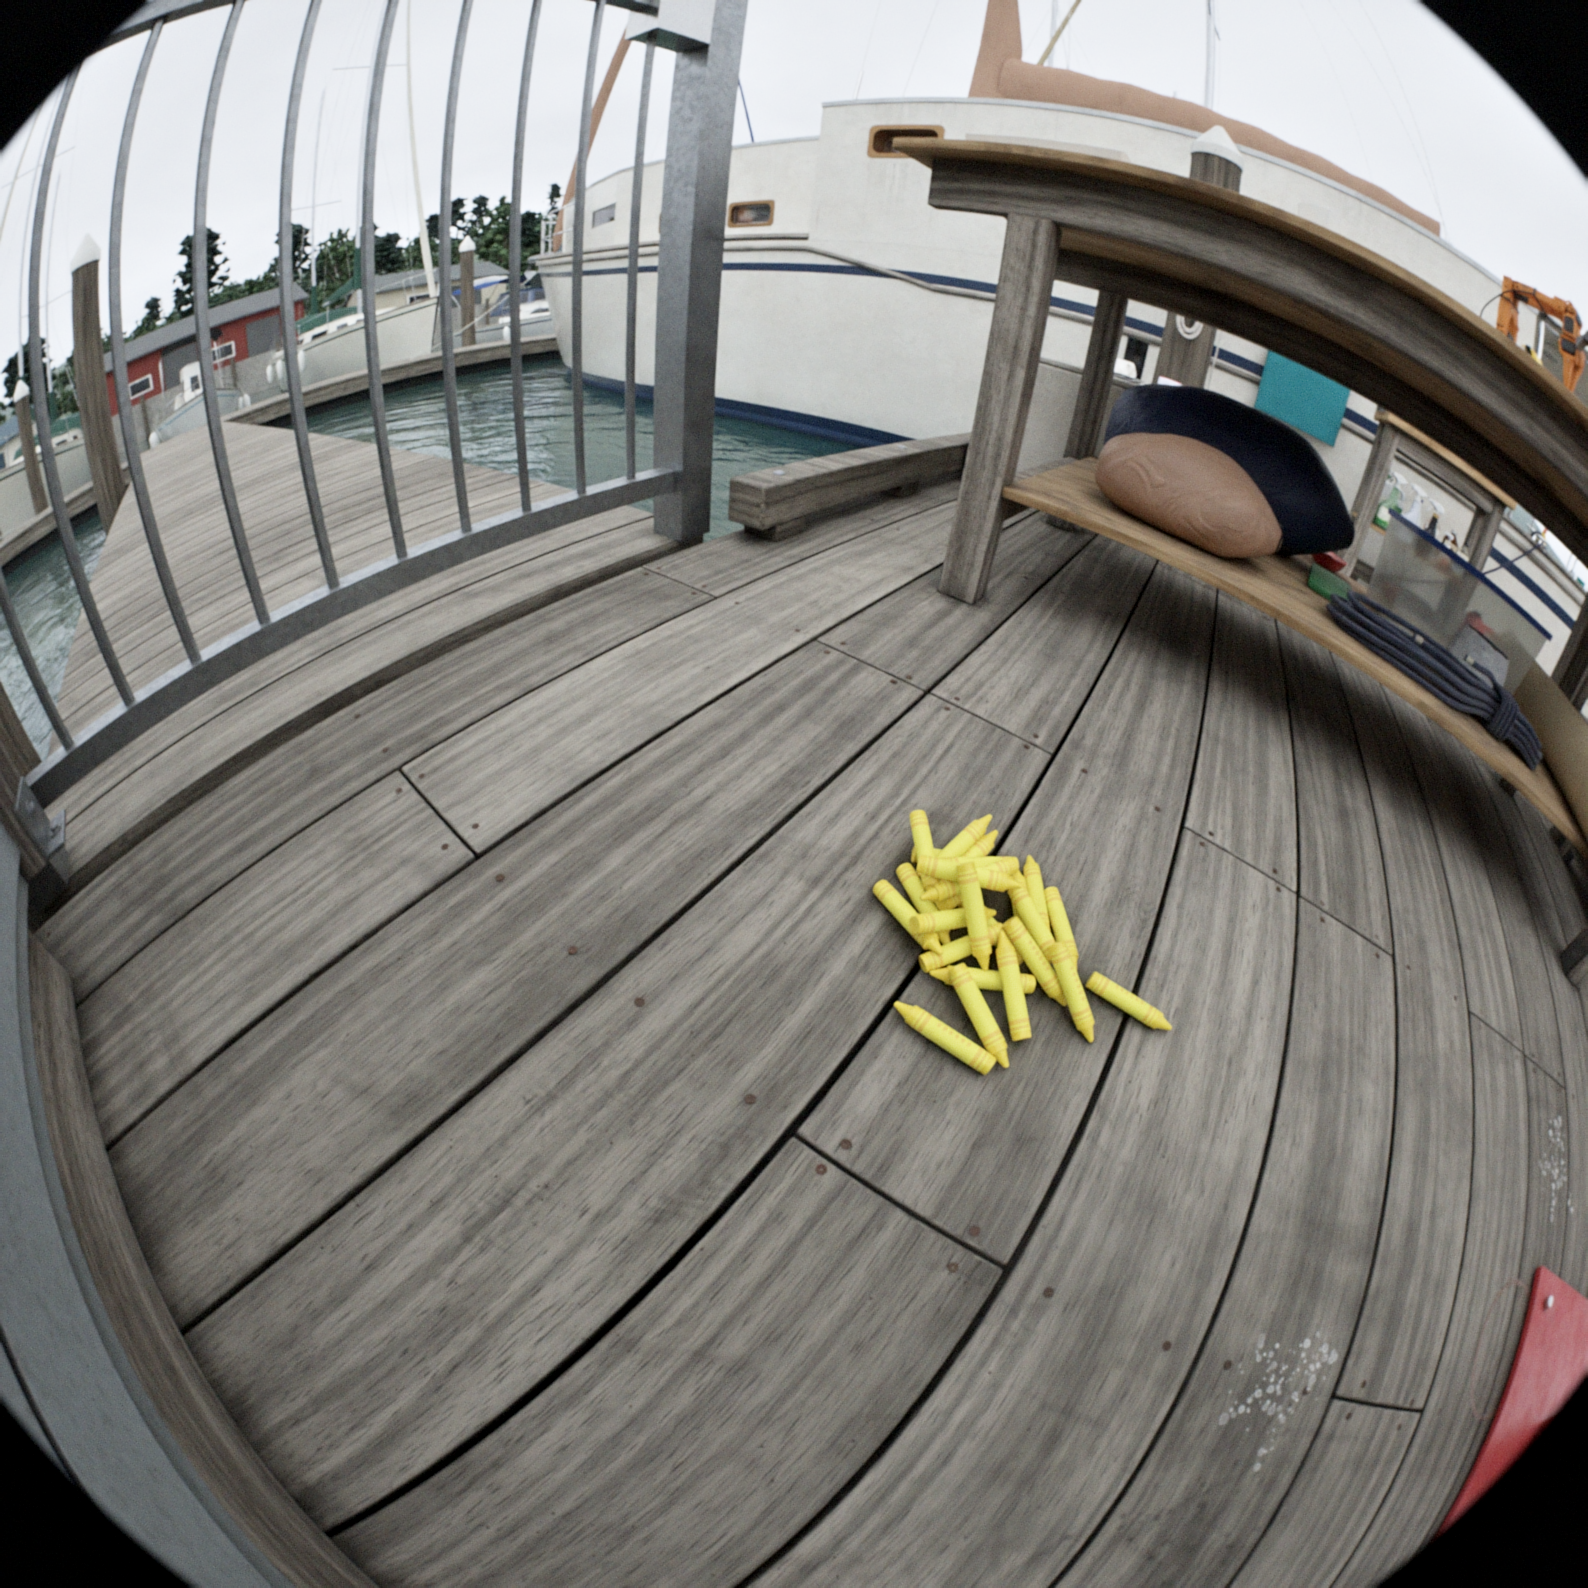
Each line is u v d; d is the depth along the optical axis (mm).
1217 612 1237
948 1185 367
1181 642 1060
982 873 502
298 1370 185
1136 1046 449
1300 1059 424
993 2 2213
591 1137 375
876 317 3212
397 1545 100
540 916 509
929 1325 289
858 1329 288
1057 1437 214
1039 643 962
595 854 567
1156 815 671
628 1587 123
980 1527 166
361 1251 273
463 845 556
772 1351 275
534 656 810
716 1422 234
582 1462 198
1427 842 678
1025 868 580
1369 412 1750
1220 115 2034
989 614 1021
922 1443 223
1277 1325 239
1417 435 1307
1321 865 624
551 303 5989
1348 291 385
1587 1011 354
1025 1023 447
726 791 645
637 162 619
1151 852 624
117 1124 255
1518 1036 377
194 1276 200
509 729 690
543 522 889
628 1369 256
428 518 1241
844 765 696
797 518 1191
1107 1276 305
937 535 1302
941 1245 333
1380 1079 391
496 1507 155
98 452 2128
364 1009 415
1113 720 815
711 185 708
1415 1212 268
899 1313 297
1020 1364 262
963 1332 285
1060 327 2619
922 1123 403
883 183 2604
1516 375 243
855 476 1275
